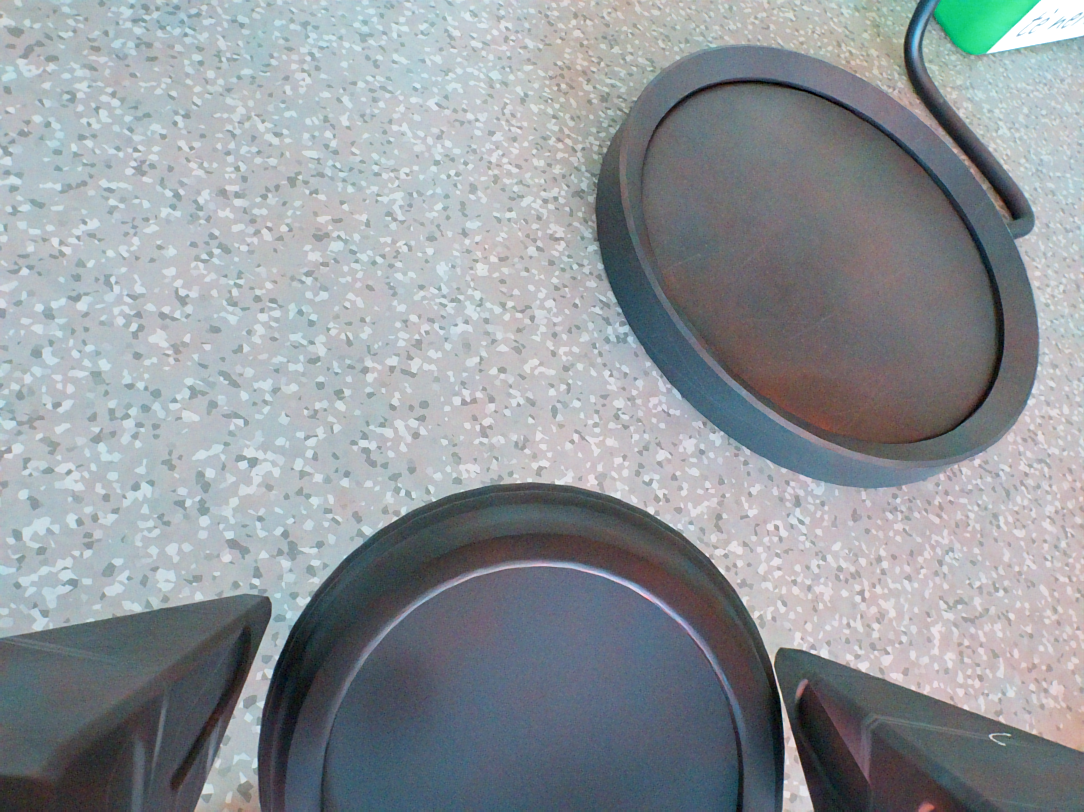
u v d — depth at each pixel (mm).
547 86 334
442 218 291
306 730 97
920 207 360
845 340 313
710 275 302
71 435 221
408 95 307
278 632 220
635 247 286
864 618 286
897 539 305
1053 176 437
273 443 239
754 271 310
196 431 233
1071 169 445
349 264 271
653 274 283
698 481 285
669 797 103
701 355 278
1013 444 346
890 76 421
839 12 427
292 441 241
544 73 336
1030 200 421
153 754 80
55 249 239
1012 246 362
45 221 241
